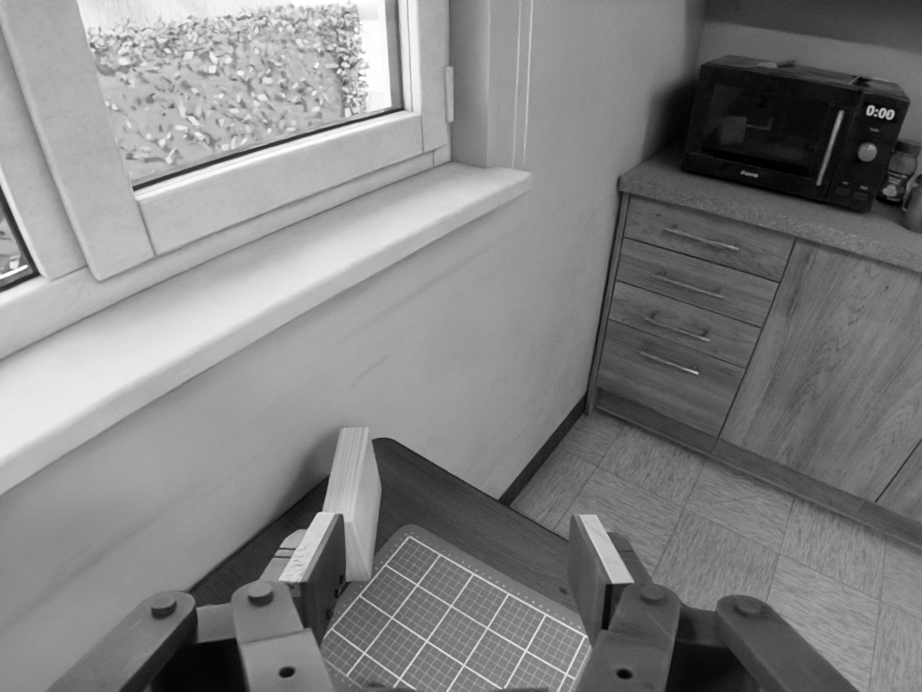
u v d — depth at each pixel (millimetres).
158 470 524
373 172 730
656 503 1579
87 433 376
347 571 596
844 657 1158
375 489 678
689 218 1323
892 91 1071
